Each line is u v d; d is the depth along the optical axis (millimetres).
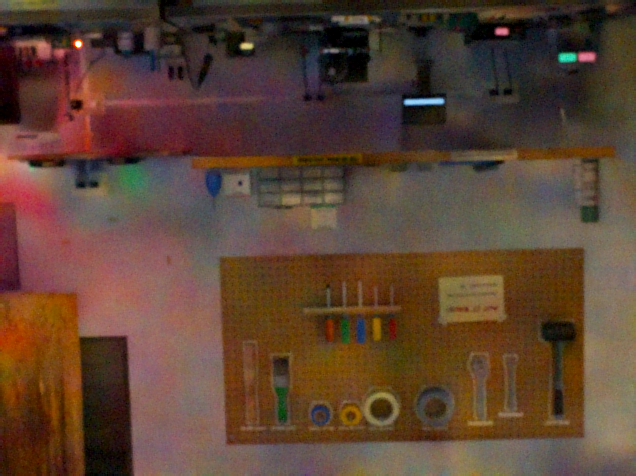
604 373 3639
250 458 3702
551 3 2905
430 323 3616
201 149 3592
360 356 3634
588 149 3334
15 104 3458
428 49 3538
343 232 3610
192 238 3625
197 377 3676
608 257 3597
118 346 3739
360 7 2919
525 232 3595
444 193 3588
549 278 3589
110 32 3324
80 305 3660
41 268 3649
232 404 3663
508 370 3626
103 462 3763
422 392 3642
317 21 3126
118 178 3610
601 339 3627
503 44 3315
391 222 3602
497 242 3601
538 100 3547
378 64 3547
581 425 3640
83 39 3452
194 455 3706
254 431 3671
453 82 3548
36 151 3601
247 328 3633
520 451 3676
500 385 3633
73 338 3619
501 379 3630
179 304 3651
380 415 3654
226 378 3654
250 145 3587
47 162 3540
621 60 3526
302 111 3570
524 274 3590
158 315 3657
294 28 3359
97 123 3592
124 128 3591
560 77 3537
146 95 3578
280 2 2946
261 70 3559
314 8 2922
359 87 3557
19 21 2964
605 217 3583
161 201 3614
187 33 3498
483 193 3584
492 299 3600
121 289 3650
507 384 3632
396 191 3591
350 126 3572
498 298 3600
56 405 3634
